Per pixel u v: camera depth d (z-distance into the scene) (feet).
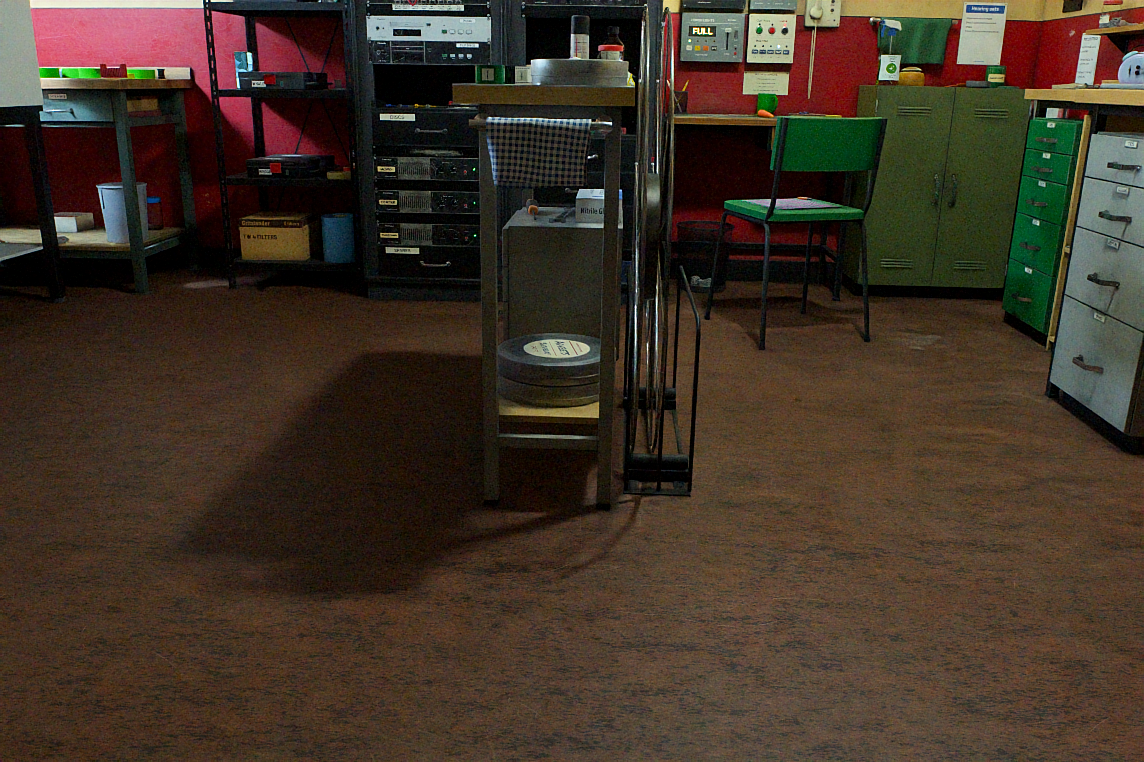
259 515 6.428
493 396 6.404
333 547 6.010
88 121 12.407
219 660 4.814
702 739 4.300
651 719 4.432
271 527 6.260
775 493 6.923
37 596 5.362
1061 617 5.335
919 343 11.068
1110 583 5.712
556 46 12.920
